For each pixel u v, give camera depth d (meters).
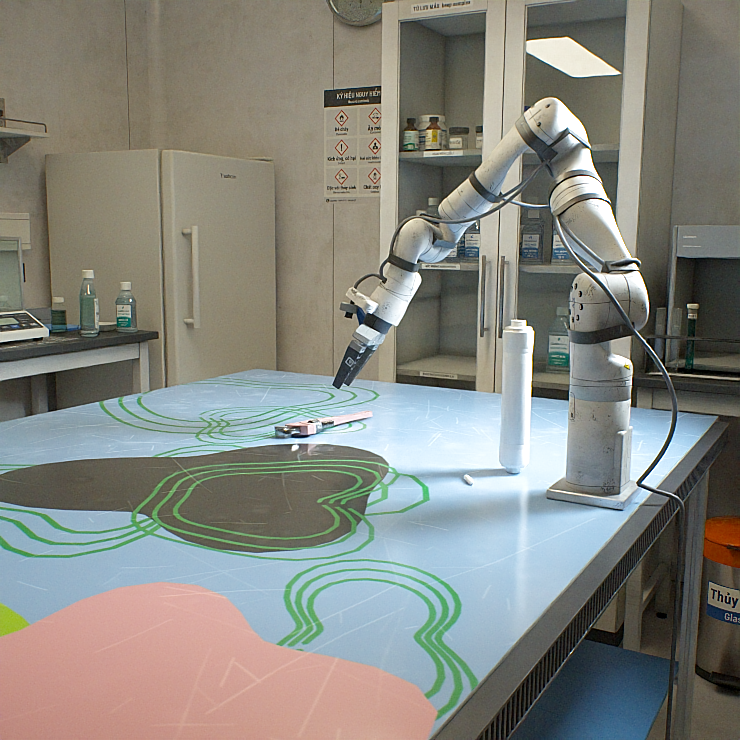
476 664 0.831
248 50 3.451
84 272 2.752
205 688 0.783
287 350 3.552
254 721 0.731
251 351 3.330
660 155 2.554
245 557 1.099
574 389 1.337
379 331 1.732
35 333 2.625
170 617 0.927
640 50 2.321
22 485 1.401
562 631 0.910
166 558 1.094
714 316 2.670
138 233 2.982
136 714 0.740
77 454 1.598
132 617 0.926
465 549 1.134
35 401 3.199
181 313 2.970
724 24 2.621
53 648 0.856
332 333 3.438
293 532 1.193
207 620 0.920
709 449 1.702
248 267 3.270
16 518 1.240
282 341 3.559
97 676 0.803
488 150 2.560
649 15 2.304
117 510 1.280
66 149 3.312
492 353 2.639
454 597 0.984
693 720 2.264
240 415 1.951
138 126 3.623
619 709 1.883
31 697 0.765
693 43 2.669
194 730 0.717
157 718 0.734
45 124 3.219
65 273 3.177
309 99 3.347
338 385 1.734
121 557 1.096
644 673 2.039
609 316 1.291
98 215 3.060
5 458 1.565
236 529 1.203
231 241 3.170
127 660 0.833
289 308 3.520
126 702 0.759
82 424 1.845
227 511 1.280
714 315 2.670
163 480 1.436
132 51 3.560
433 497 1.357
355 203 3.309
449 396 2.202
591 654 2.129
